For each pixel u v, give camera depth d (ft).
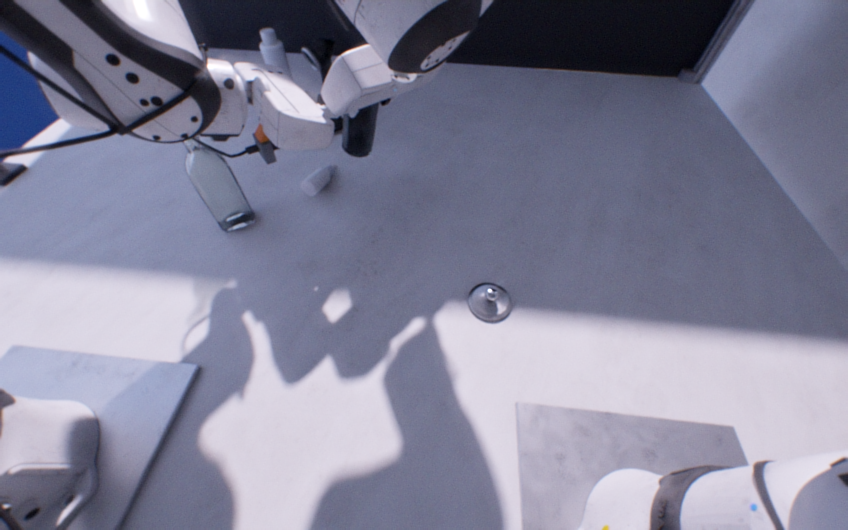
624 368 1.576
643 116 2.871
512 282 1.852
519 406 1.439
